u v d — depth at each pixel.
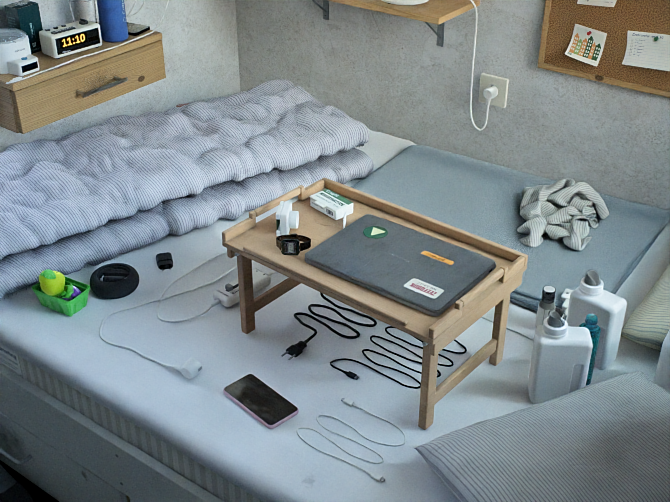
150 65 2.582
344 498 1.576
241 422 1.742
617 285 2.110
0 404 2.147
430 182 2.544
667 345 1.700
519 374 1.863
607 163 2.525
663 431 1.546
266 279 2.120
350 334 1.980
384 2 2.519
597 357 1.865
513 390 1.820
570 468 1.472
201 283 2.148
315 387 1.828
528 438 1.537
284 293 2.034
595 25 2.367
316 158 2.480
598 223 2.349
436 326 1.571
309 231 1.891
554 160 2.622
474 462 1.509
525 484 1.453
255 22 3.097
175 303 2.078
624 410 1.605
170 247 2.286
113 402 1.817
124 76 2.517
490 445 1.532
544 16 2.436
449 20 2.637
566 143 2.576
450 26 2.644
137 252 2.265
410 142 2.821
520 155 2.684
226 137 2.450
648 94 2.372
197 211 2.294
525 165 2.688
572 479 1.451
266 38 3.097
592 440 1.533
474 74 2.663
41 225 2.077
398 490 1.591
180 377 1.854
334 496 1.580
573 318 1.862
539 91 2.558
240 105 2.616
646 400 1.624
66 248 2.137
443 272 1.726
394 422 1.740
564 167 2.612
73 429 1.965
